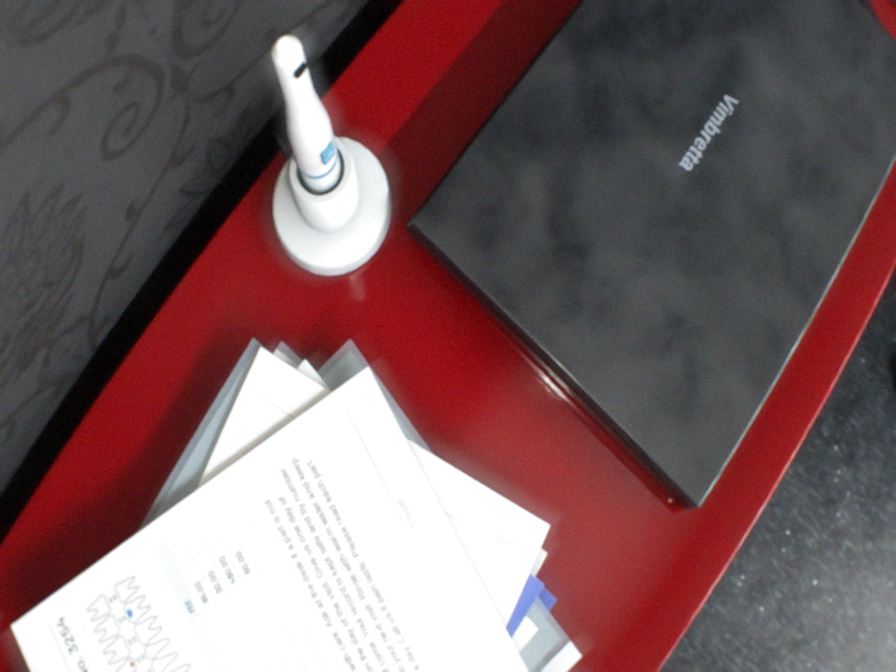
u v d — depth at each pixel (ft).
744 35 1.987
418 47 2.096
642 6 1.996
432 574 1.805
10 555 1.896
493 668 1.773
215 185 2.098
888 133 1.952
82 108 1.433
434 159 2.049
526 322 1.872
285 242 1.963
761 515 4.312
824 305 1.996
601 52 1.974
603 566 1.901
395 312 1.991
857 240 2.024
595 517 1.919
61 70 1.314
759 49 1.982
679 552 1.905
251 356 1.900
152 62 1.542
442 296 1.997
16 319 1.629
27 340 1.714
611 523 1.917
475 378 1.968
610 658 1.868
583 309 1.877
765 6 2.002
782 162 1.935
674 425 1.837
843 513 4.309
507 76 2.084
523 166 1.928
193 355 1.975
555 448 1.943
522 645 1.807
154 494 1.924
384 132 2.060
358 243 1.958
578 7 1.994
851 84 1.972
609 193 1.919
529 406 1.958
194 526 1.819
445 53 2.093
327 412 1.859
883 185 2.048
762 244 1.902
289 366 1.887
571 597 1.891
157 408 1.955
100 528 1.910
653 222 1.908
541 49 1.998
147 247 1.975
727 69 1.971
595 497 1.926
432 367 1.971
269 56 1.931
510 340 1.981
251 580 1.801
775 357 1.861
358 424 1.855
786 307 1.879
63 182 1.514
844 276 2.008
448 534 1.819
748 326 1.872
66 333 1.856
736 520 1.916
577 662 1.867
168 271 2.151
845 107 1.961
